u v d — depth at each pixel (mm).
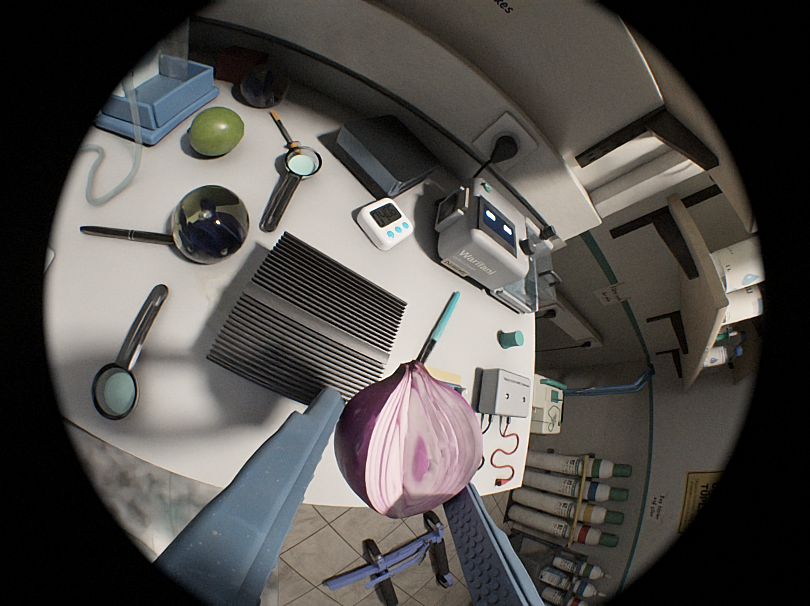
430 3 177
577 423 1464
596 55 172
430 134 389
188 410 151
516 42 205
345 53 230
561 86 244
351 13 172
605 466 1032
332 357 190
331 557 771
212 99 214
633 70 160
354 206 305
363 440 76
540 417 961
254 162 239
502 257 313
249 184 231
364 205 315
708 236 323
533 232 401
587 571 690
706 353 329
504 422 356
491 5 162
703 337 303
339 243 279
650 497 738
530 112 306
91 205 114
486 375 337
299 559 695
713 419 609
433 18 199
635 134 244
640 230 430
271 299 171
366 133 281
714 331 242
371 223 288
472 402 328
